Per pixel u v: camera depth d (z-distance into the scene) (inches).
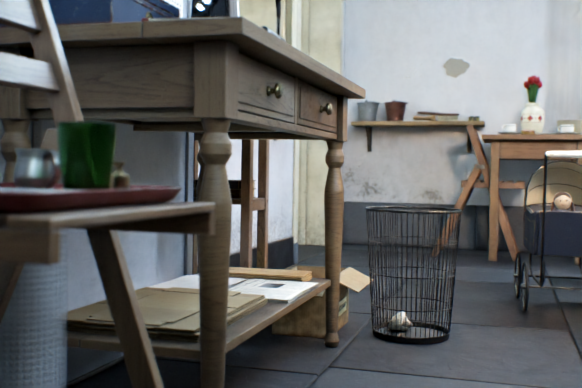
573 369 77.53
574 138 163.84
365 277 97.62
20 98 53.56
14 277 45.51
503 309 110.90
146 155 83.00
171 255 89.81
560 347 87.25
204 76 49.17
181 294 67.16
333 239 84.54
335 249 84.62
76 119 43.56
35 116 54.68
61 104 43.86
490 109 193.38
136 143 80.69
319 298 89.61
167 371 74.25
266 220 99.99
